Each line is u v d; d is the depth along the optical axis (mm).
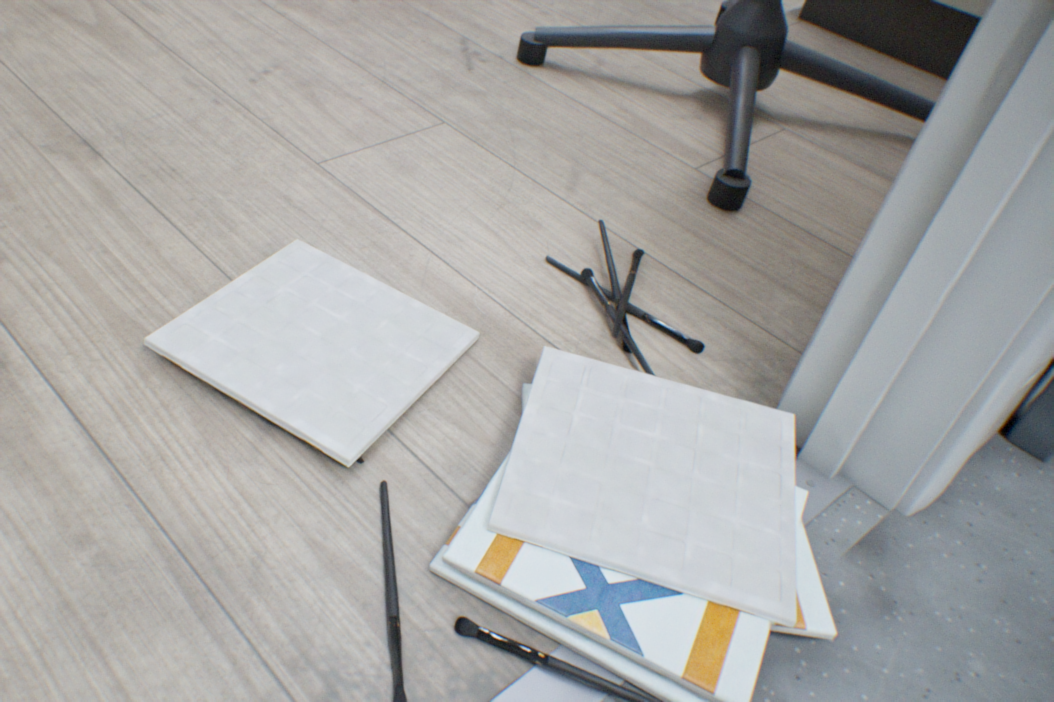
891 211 642
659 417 723
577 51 1303
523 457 677
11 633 574
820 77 1175
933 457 689
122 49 1160
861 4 1399
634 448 696
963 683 620
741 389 812
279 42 1224
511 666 592
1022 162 563
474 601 624
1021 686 624
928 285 629
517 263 916
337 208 954
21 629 577
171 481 672
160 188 946
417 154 1051
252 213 931
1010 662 637
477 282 886
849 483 738
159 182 954
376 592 621
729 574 617
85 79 1094
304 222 929
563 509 645
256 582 618
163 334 754
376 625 603
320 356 764
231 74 1144
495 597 616
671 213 1014
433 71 1210
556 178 1044
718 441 710
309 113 1093
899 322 652
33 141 984
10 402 712
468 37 1300
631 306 871
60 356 754
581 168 1066
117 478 669
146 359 762
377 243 916
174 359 739
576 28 1225
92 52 1145
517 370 800
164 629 586
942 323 643
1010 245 595
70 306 800
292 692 564
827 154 1151
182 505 657
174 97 1086
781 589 611
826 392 728
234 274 856
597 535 630
